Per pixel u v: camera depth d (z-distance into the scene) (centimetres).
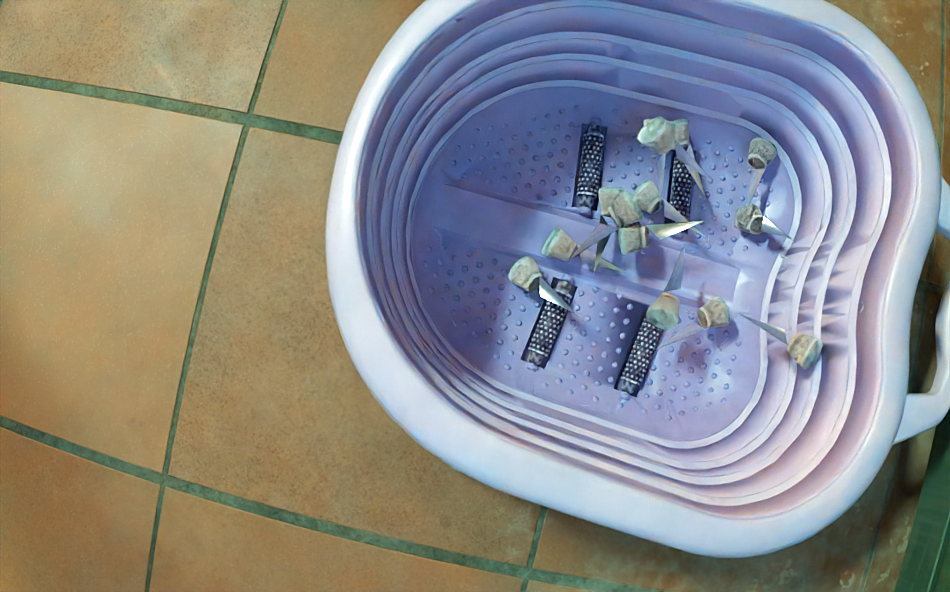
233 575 66.1
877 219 54.0
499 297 67.1
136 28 70.3
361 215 50.9
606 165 68.2
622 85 65.2
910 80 50.9
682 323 67.1
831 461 50.6
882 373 48.9
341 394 67.7
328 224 49.5
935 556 55.1
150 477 66.8
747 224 64.9
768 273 65.2
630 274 66.6
